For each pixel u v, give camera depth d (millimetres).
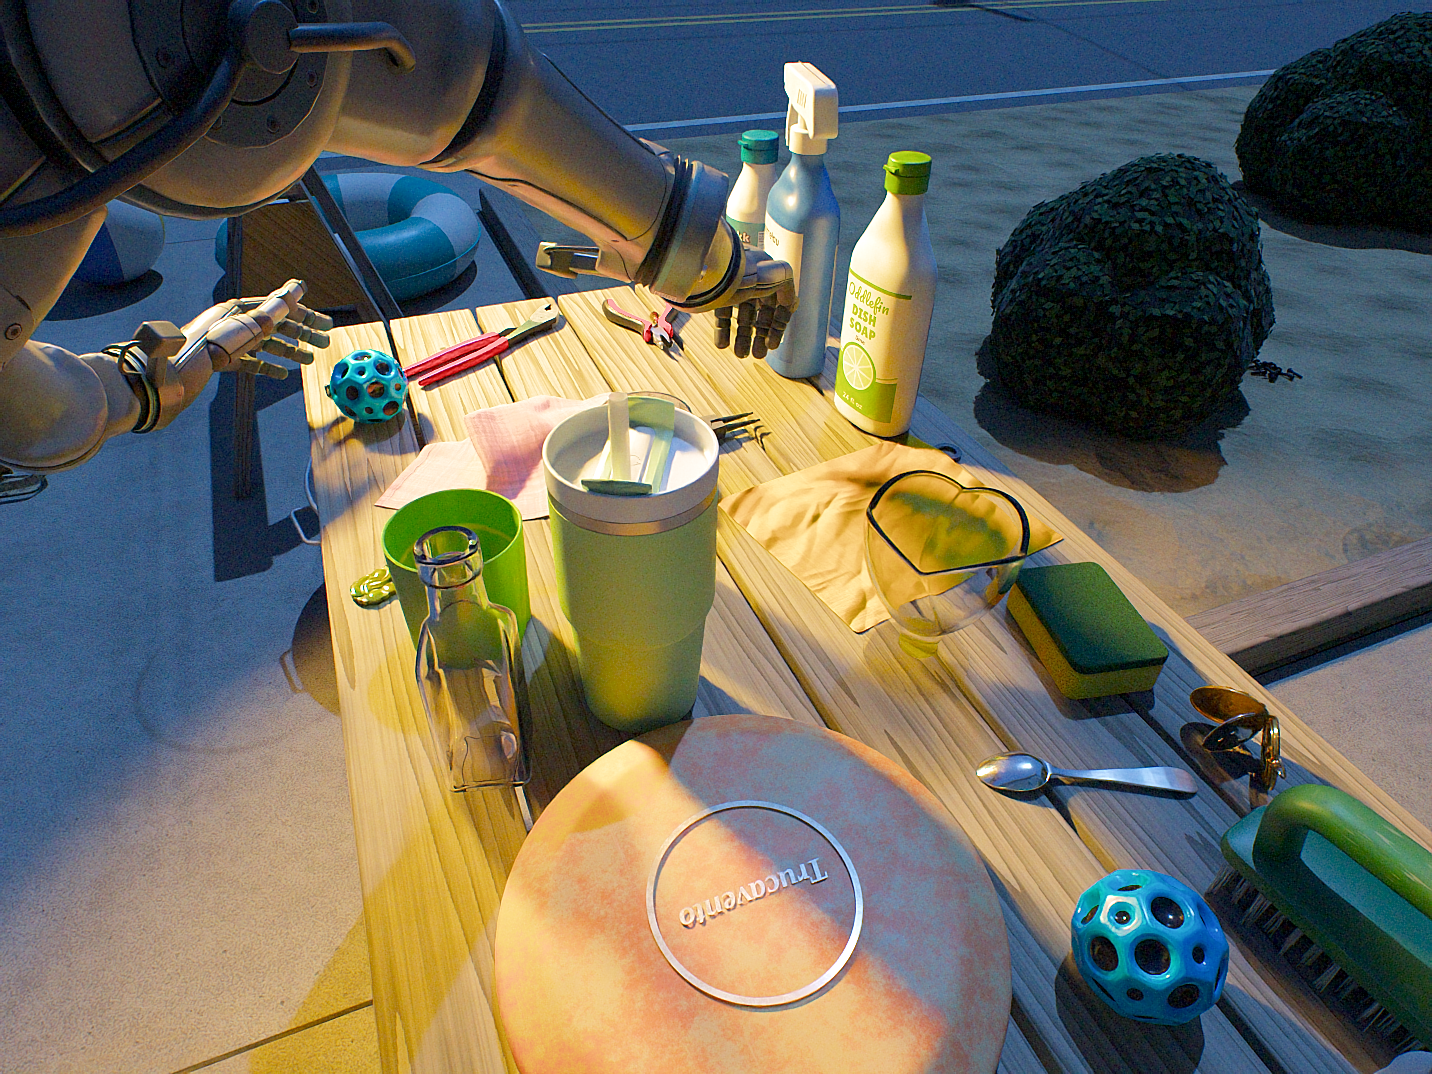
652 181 442
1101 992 415
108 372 620
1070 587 610
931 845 455
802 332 859
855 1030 384
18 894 1292
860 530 704
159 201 215
